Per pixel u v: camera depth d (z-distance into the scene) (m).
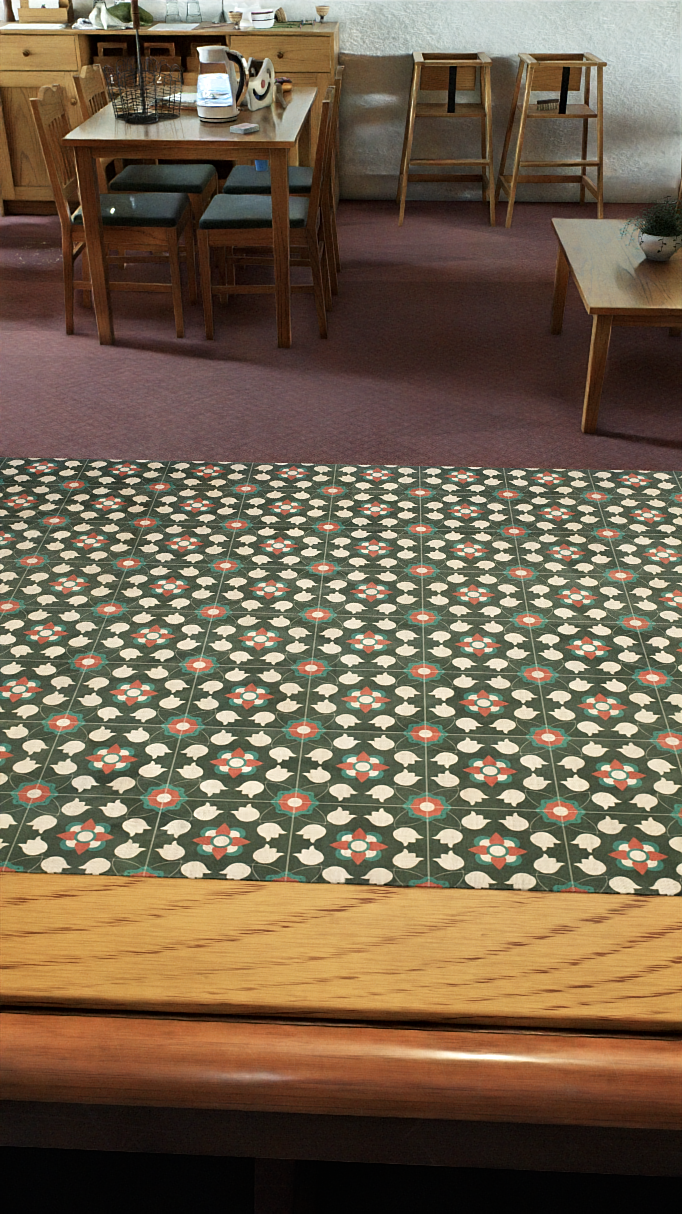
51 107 4.034
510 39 5.701
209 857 0.487
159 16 5.721
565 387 3.870
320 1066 0.406
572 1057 0.407
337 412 3.688
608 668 0.604
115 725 0.563
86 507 0.760
